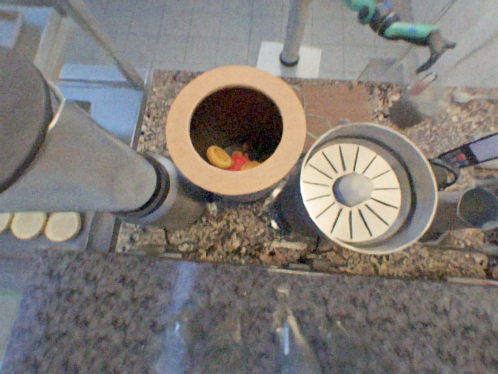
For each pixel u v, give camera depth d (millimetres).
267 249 584
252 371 324
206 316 343
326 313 341
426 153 639
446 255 572
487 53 1200
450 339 330
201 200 572
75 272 361
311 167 387
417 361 324
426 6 1695
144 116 683
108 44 533
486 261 567
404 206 357
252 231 595
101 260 365
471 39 1301
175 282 355
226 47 1823
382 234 353
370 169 386
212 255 583
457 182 617
